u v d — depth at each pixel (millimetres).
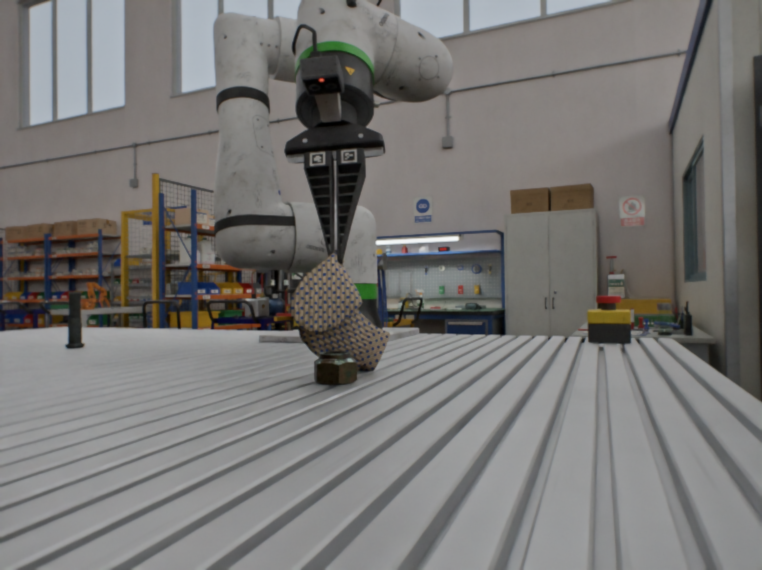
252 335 1186
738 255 2641
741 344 2633
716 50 2790
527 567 180
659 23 5467
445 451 310
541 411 408
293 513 238
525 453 305
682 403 475
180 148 8091
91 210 8876
